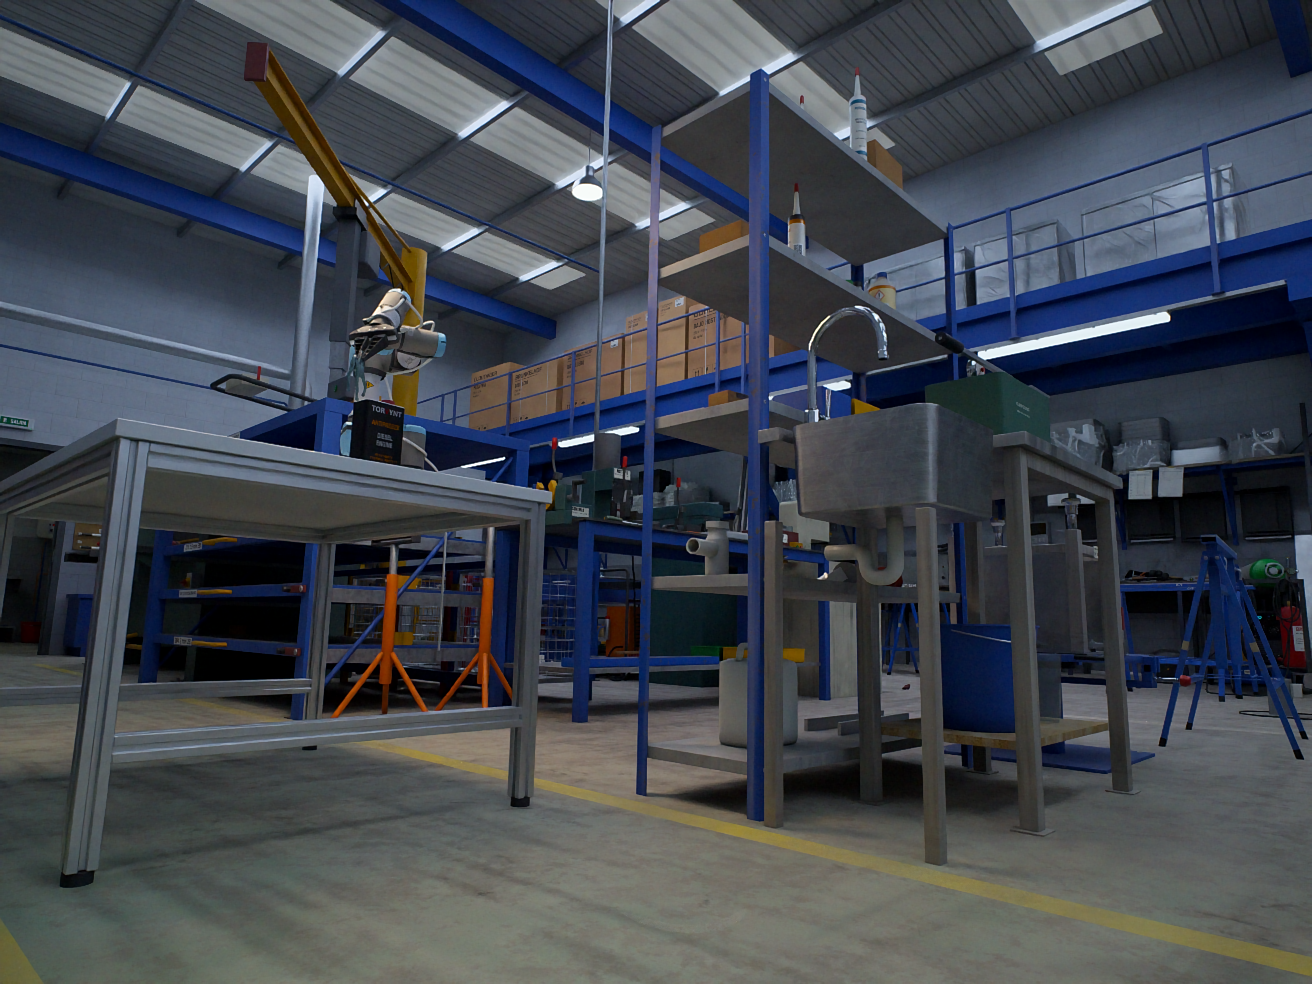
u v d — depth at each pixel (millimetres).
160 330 13007
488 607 3468
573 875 1370
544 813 1813
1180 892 1351
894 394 9873
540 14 8462
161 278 13087
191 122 10413
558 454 14257
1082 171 9764
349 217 4886
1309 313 6640
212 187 12020
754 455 1917
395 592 3375
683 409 11045
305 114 4194
